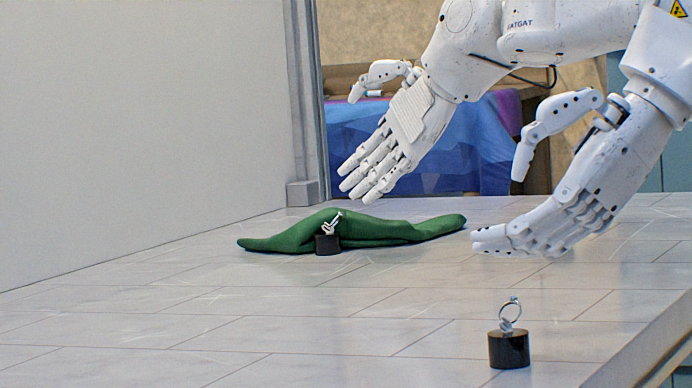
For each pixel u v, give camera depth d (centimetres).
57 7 171.0
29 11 166.2
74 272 171.8
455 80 154.9
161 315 139.6
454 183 269.6
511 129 279.8
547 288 137.9
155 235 188.9
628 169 107.5
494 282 143.3
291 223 201.7
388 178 162.7
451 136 267.9
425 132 158.9
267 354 118.5
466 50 151.9
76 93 174.1
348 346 119.2
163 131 191.2
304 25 220.6
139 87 186.3
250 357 117.9
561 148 311.8
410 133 159.9
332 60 329.7
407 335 121.7
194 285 155.7
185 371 114.6
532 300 132.6
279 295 145.5
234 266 166.8
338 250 169.7
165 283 158.5
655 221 176.2
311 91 221.6
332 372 110.4
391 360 112.9
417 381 105.5
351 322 129.0
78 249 173.8
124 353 123.3
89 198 176.0
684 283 134.9
